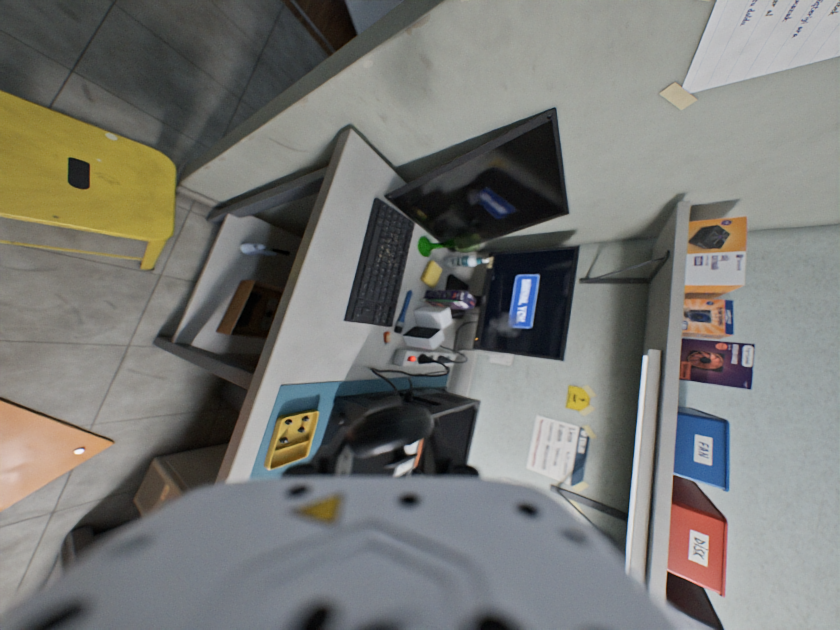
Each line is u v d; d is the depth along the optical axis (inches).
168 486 31.71
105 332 31.71
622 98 15.38
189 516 2.06
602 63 13.74
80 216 18.80
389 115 18.81
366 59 15.20
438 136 20.11
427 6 12.85
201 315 33.23
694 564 16.95
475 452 34.47
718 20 11.42
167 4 33.07
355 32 56.15
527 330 30.38
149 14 31.93
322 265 18.72
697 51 12.59
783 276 24.75
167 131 34.27
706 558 16.75
